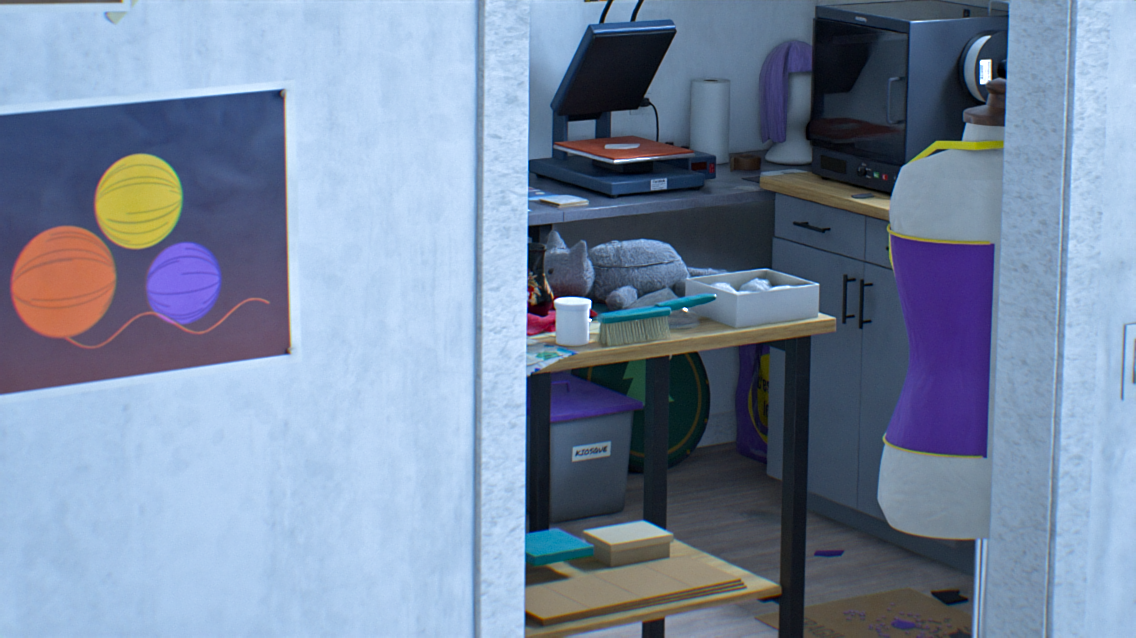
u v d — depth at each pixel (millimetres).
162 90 3319
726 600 6029
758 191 7747
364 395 3528
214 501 3426
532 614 5832
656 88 8199
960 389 4586
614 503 7735
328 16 3433
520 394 3644
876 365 7423
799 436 6047
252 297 3419
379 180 3502
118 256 3310
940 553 7361
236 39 3366
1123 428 4290
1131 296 4264
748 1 8346
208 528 3426
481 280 3590
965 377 4585
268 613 3488
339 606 3545
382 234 3514
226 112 3369
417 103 3519
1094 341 4213
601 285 6079
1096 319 4209
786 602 6101
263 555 3474
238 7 3362
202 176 3361
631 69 7795
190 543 3415
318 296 3473
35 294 3257
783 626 6116
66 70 3247
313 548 3513
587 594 5966
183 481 3399
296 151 3431
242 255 3405
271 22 3390
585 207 7449
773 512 7784
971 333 4566
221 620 3452
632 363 8175
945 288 4547
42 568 3307
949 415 4583
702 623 6845
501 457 3639
